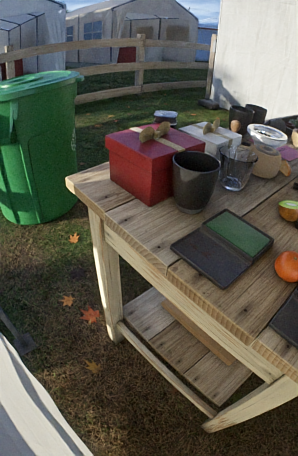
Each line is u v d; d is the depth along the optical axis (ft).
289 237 1.505
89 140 8.436
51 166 4.543
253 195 1.826
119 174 1.738
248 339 1.034
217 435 2.441
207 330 1.540
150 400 2.812
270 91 10.223
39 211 4.906
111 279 2.499
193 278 1.245
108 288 2.547
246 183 1.947
